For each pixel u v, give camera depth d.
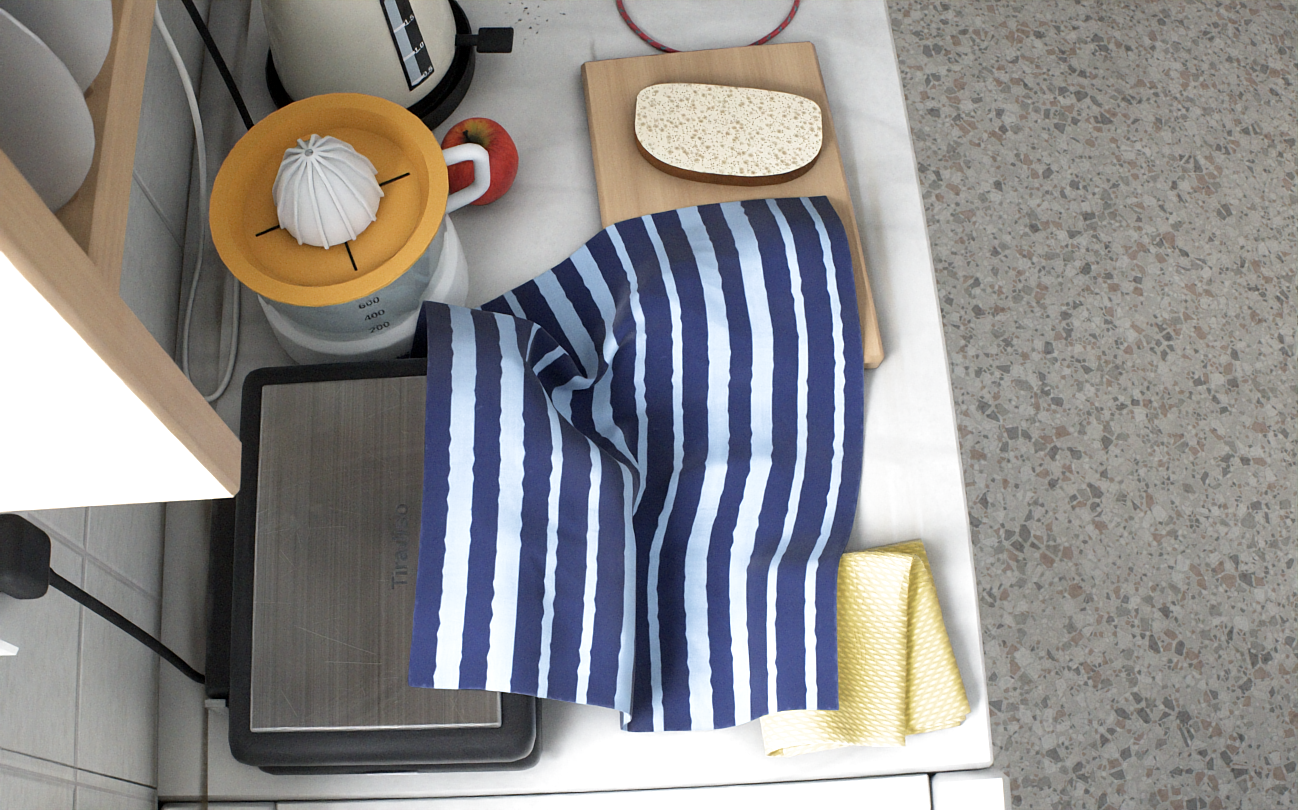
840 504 0.952
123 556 0.886
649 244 0.986
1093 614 1.805
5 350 0.259
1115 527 1.836
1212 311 1.918
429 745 0.823
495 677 0.825
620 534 0.880
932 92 2.041
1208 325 1.912
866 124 1.039
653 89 1.016
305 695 0.829
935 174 2.000
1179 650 1.783
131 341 0.281
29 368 0.269
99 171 0.349
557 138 1.049
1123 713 1.765
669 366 0.963
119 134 0.360
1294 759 1.730
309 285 0.869
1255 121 2.007
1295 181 1.974
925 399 0.974
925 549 0.944
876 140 1.035
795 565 0.909
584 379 0.959
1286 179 1.975
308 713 0.826
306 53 0.951
